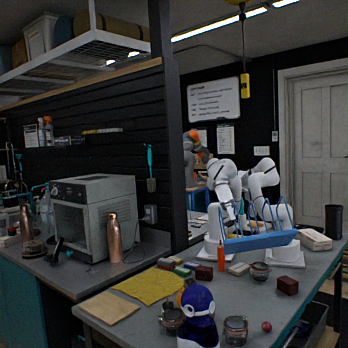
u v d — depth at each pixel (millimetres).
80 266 1586
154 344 976
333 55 3258
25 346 1873
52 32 2039
